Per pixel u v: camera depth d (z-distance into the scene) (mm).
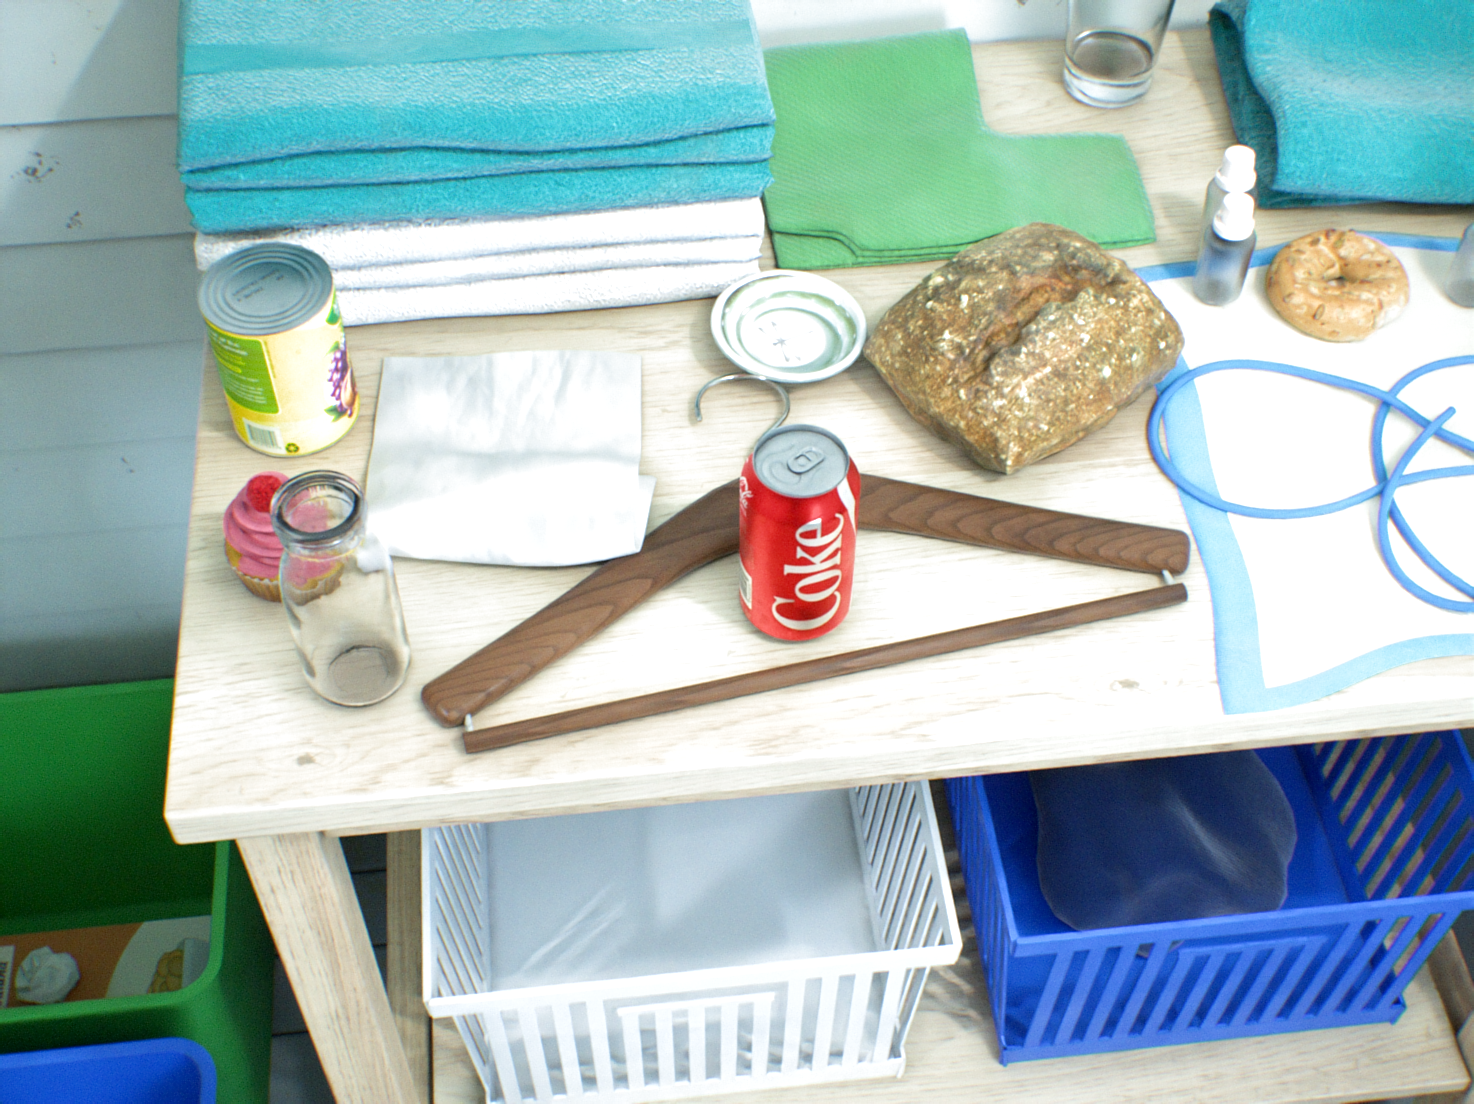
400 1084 1357
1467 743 1807
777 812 1722
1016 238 1165
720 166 1162
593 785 1022
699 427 1172
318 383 1120
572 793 1026
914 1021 1599
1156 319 1151
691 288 1226
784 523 987
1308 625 1079
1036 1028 1518
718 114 1125
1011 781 1743
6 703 1723
